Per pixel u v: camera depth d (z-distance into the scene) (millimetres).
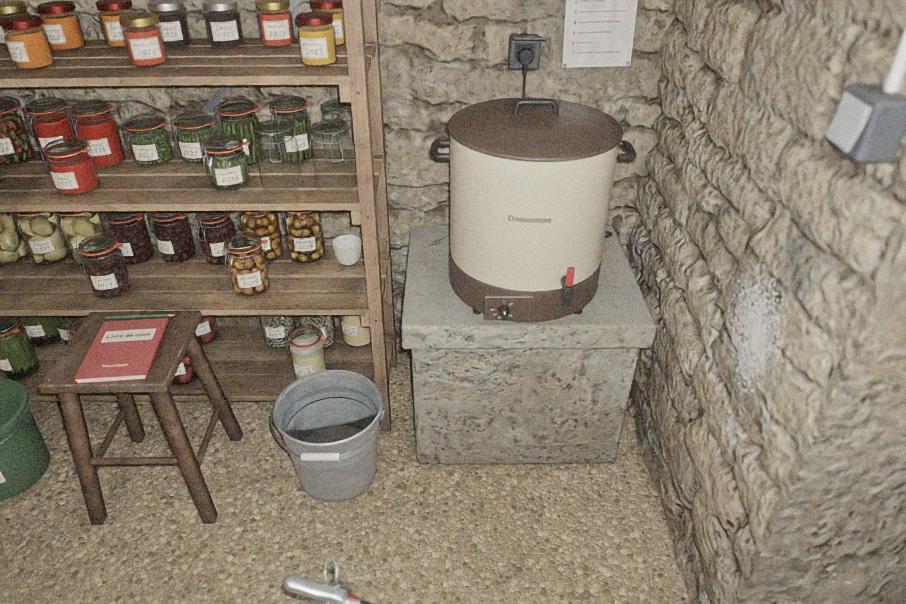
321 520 1690
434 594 1524
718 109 1336
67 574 1555
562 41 1660
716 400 1337
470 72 1707
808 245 1022
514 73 1712
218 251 1827
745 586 1200
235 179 1552
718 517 1342
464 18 1633
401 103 1758
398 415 2001
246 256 1663
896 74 758
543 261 1431
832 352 964
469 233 1464
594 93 1740
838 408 938
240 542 1634
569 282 1410
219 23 1490
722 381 1338
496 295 1478
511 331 1545
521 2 1600
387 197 1866
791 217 1051
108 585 1534
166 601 1503
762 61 1146
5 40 1502
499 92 1737
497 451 1809
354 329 1999
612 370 1644
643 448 1868
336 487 1693
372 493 1761
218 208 1523
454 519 1694
